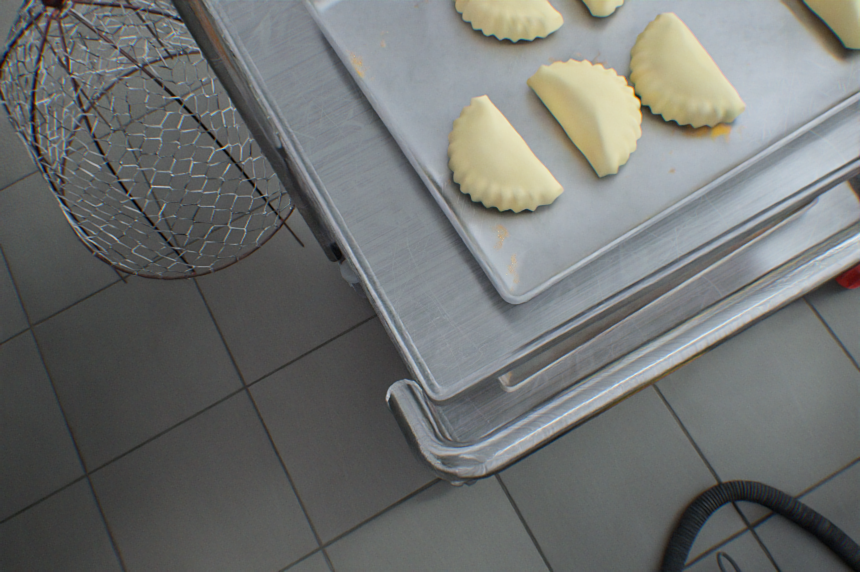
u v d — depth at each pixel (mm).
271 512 1251
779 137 545
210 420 1308
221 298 1378
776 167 540
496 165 522
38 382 1353
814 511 1162
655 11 587
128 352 1359
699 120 539
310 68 595
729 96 533
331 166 567
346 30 603
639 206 537
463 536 1217
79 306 1394
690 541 1162
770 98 556
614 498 1218
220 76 753
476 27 585
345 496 1250
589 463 1238
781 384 1255
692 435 1240
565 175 549
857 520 1180
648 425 1250
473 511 1227
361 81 559
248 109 811
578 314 516
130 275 1408
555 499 1224
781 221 831
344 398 1302
